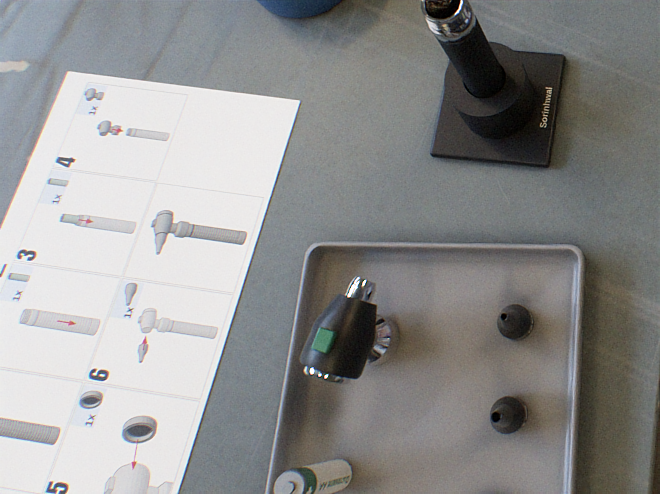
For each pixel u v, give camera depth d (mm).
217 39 436
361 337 325
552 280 380
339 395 364
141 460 360
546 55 419
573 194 397
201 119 419
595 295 379
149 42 437
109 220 401
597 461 353
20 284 391
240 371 373
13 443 364
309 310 375
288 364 357
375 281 382
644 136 407
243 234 396
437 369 367
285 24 438
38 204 405
